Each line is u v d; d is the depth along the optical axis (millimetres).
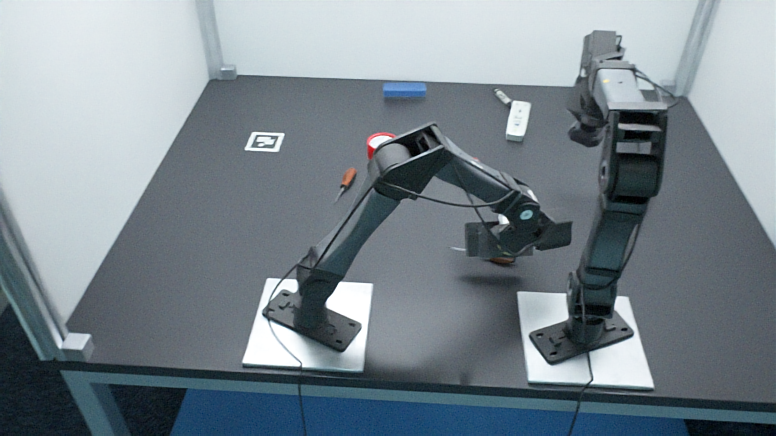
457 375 1168
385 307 1294
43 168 1159
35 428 2084
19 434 2067
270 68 2029
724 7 1738
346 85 1998
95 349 1210
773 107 1470
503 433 1813
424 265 1387
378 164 1049
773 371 1178
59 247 1223
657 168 949
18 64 1075
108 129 1392
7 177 1060
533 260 1400
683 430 1823
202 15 1892
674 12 1832
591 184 1611
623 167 952
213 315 1276
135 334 1238
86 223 1318
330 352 1195
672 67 1936
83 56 1277
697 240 1452
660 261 1399
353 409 1871
